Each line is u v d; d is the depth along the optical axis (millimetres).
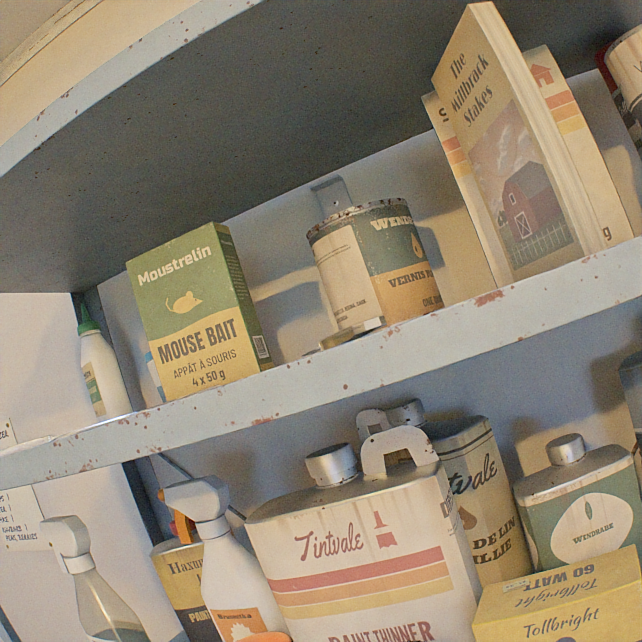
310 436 736
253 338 508
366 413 636
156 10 812
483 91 340
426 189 678
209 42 335
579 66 556
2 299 938
